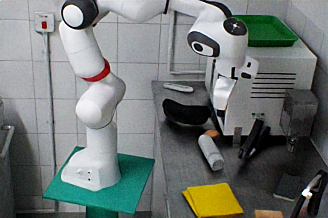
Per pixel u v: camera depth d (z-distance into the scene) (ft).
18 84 7.765
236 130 6.315
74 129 8.243
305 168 5.973
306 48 6.188
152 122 8.315
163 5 4.949
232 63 4.794
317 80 6.425
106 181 5.919
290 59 5.912
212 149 5.918
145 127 8.350
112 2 4.849
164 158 5.988
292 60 5.921
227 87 4.980
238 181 5.663
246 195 5.443
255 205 5.299
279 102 6.183
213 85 6.982
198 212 5.073
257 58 5.866
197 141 6.375
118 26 7.463
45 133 8.229
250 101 6.138
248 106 6.170
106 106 5.353
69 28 5.187
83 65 5.301
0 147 7.231
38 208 8.958
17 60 7.575
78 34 5.204
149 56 7.741
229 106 6.145
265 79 6.010
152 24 7.496
